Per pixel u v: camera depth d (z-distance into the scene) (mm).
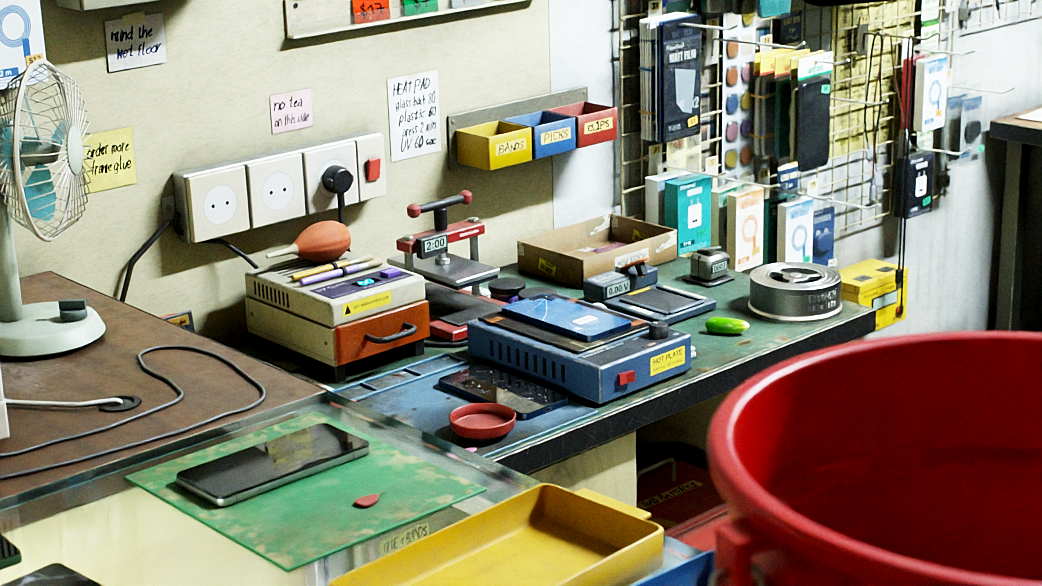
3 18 1880
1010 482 919
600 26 2592
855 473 908
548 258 2448
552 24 2523
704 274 2409
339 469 1439
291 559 1284
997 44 3356
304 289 2104
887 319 3132
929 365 912
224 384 1644
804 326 2239
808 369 880
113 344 1762
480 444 1888
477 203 2494
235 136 2183
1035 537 922
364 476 1424
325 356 2085
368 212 2358
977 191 3417
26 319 1771
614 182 2685
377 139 2299
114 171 2073
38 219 1753
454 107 2426
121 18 2038
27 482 1438
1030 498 919
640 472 2350
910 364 909
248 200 2179
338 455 1443
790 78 2756
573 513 1318
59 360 1721
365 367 2137
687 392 2058
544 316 2110
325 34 2246
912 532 926
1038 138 3284
